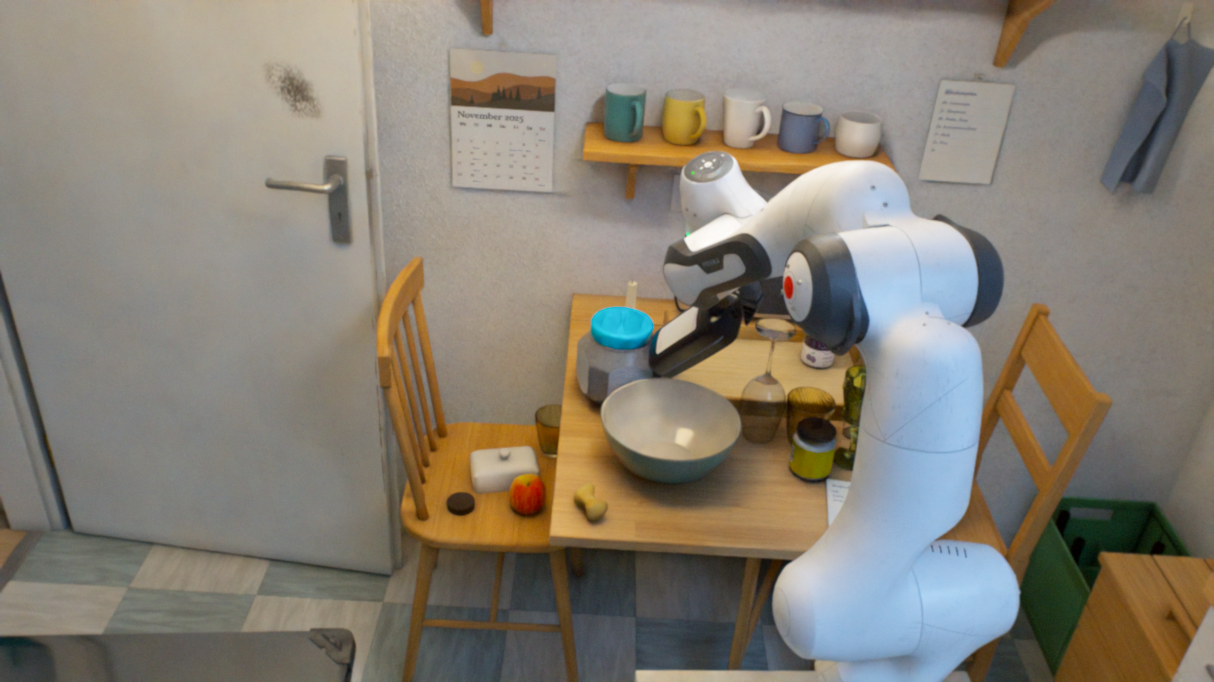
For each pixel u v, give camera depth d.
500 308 2.311
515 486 2.049
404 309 2.045
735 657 2.100
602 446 1.808
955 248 0.980
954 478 0.942
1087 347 2.330
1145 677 1.839
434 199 2.175
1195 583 1.943
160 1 1.839
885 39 1.978
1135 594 1.908
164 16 1.853
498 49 2.005
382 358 1.790
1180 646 1.803
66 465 2.463
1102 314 2.285
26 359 2.309
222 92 1.915
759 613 2.257
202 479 2.430
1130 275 2.232
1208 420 2.411
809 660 2.371
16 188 2.080
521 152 2.104
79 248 2.136
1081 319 2.293
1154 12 1.941
